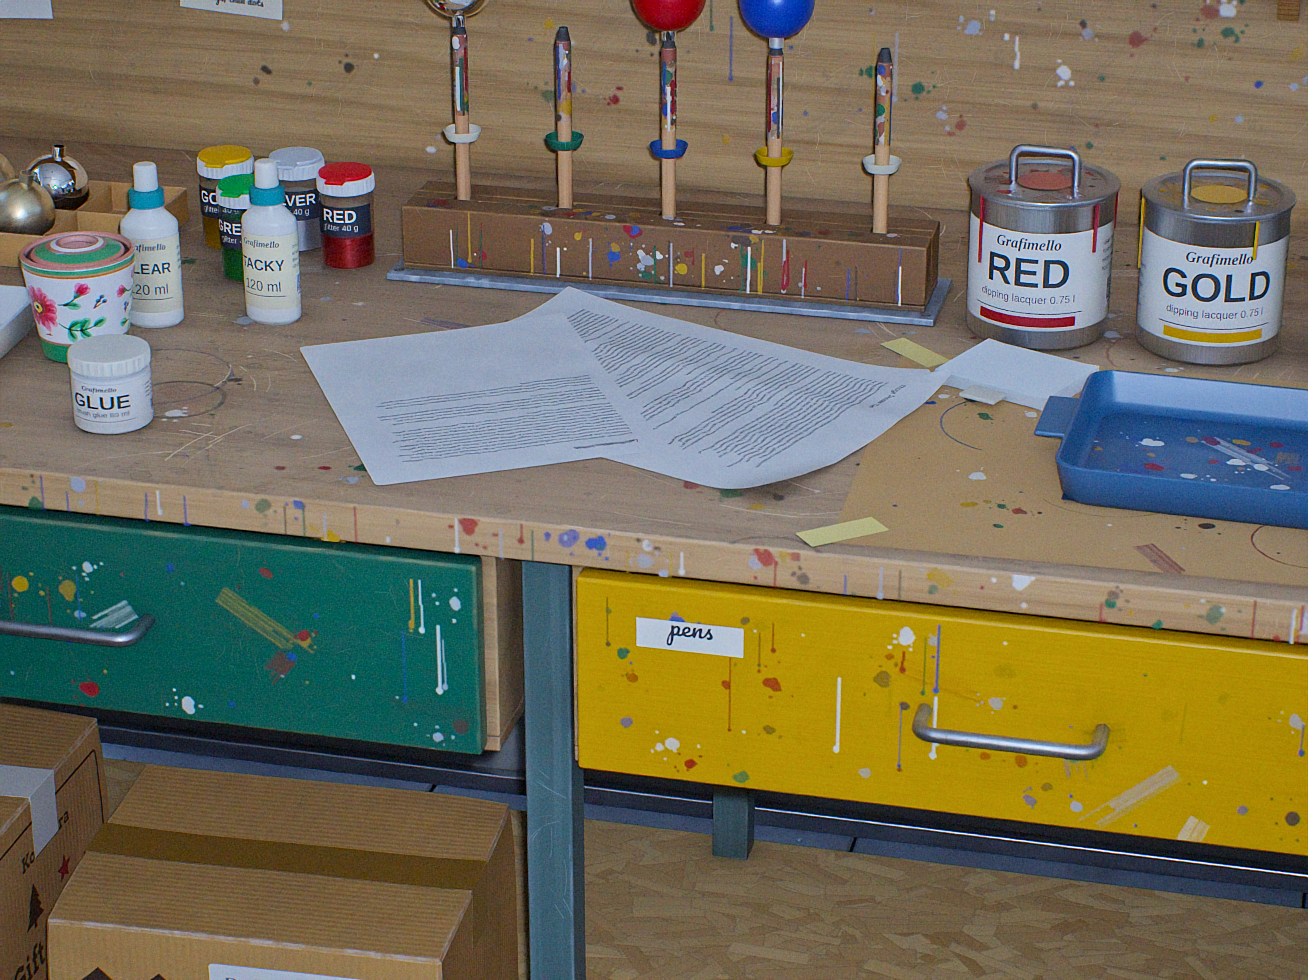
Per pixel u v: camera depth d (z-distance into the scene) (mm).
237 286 2465
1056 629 1967
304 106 2759
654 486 2094
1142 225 2319
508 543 2049
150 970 2437
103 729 3276
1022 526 2031
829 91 2631
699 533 2022
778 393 2245
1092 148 2594
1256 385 2181
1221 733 1967
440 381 2269
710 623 2026
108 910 2448
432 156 2748
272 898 2463
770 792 3119
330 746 3230
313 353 2324
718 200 2666
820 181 2666
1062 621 1976
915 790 2040
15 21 2796
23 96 2825
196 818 2584
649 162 2699
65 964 2451
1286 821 1981
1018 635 1974
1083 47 2560
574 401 2232
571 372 2286
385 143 2754
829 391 2251
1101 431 2172
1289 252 2539
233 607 2114
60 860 2614
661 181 2703
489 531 2048
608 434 2175
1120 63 2558
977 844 3067
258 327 2378
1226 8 2516
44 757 2598
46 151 2800
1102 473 2039
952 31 2582
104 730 3276
